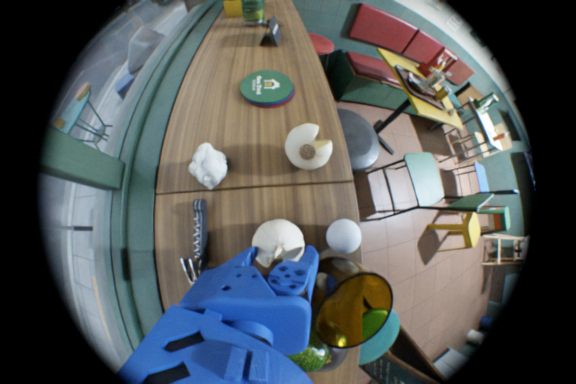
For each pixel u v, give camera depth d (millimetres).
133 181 179
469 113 1543
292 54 258
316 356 84
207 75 230
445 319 975
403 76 593
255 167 198
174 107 210
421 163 817
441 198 780
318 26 861
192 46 256
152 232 169
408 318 988
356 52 1089
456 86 1124
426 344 899
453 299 1038
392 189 1248
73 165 80
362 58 1000
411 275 1089
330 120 223
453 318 974
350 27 820
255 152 202
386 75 978
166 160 190
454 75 942
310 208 192
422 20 550
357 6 625
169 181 184
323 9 698
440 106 586
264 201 189
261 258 145
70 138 71
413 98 558
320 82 242
